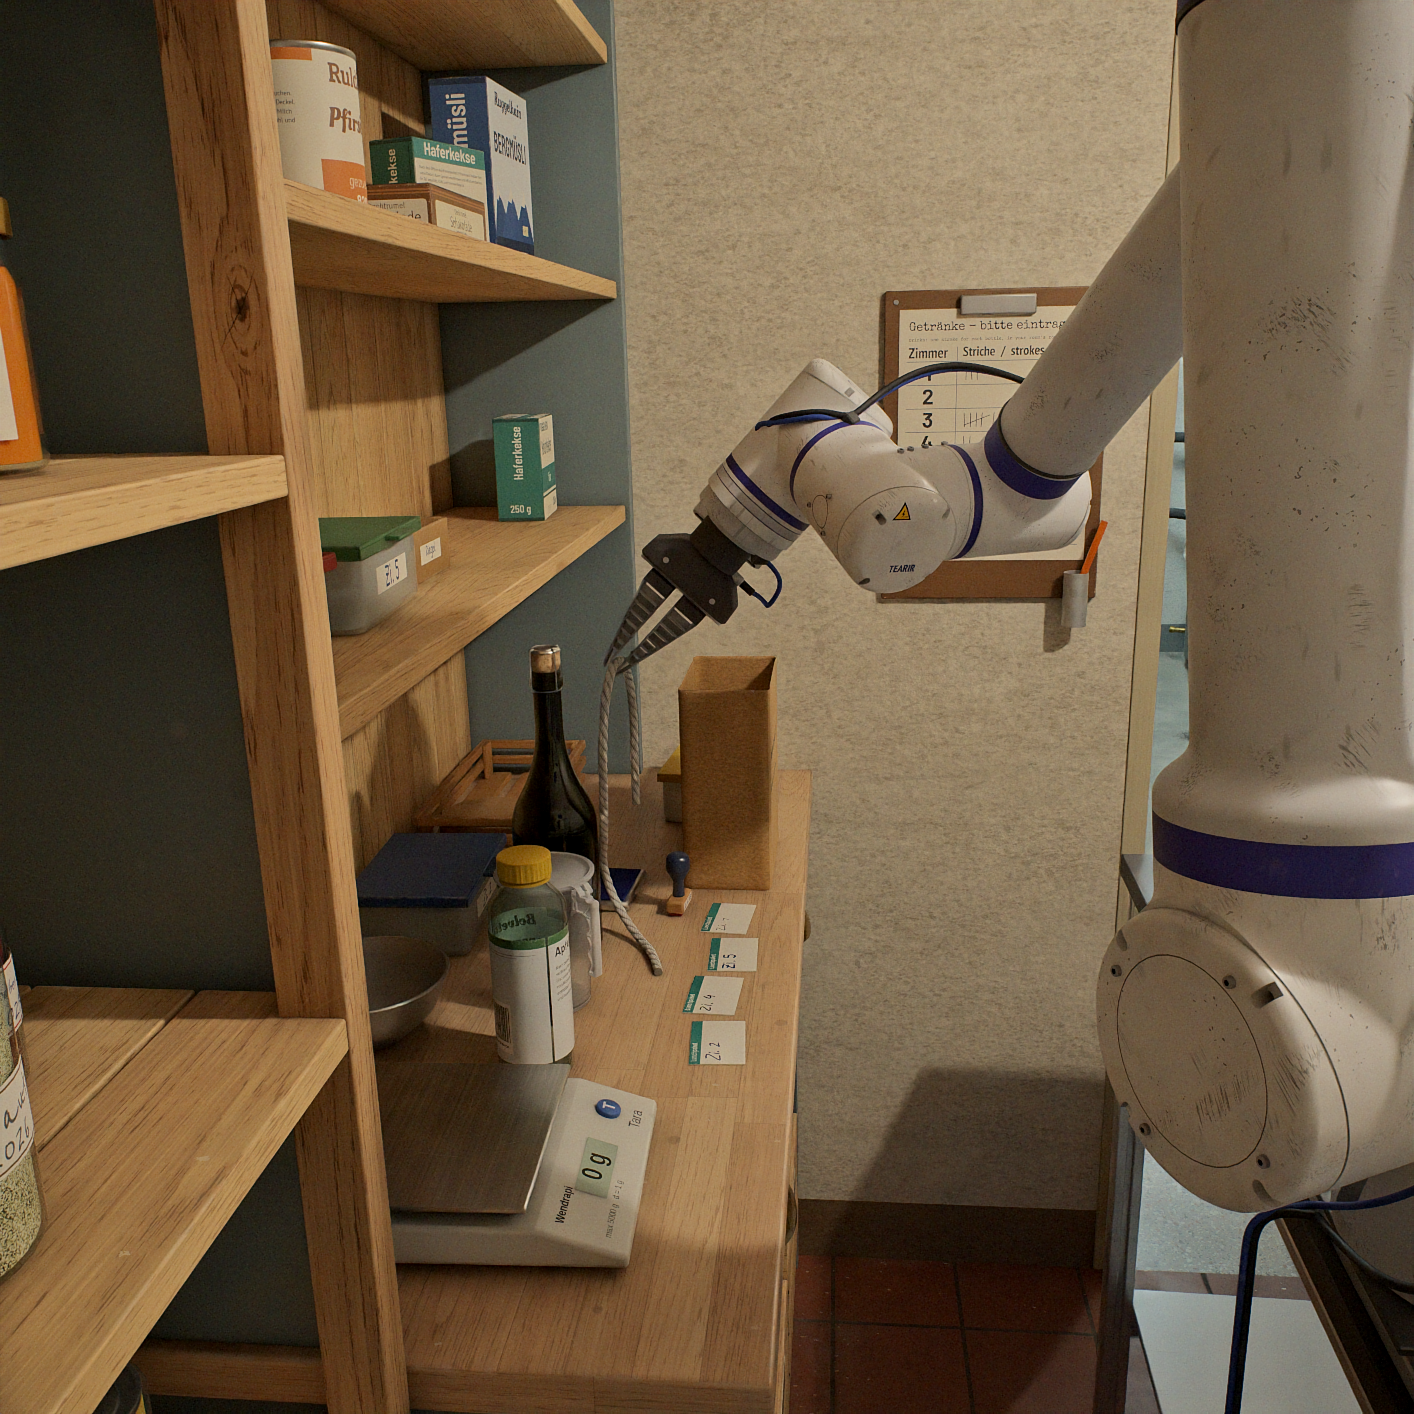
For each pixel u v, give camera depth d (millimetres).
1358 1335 806
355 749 1456
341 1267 733
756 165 1700
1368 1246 793
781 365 1765
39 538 424
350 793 1442
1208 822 637
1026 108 1652
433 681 1736
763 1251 887
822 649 1866
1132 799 1879
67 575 685
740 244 1728
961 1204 2090
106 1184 554
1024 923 1950
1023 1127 2042
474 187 1437
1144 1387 1856
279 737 649
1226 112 598
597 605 1842
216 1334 812
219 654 689
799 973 1289
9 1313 479
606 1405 786
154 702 700
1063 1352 1924
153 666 695
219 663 691
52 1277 498
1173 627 6044
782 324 1751
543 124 1677
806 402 1126
